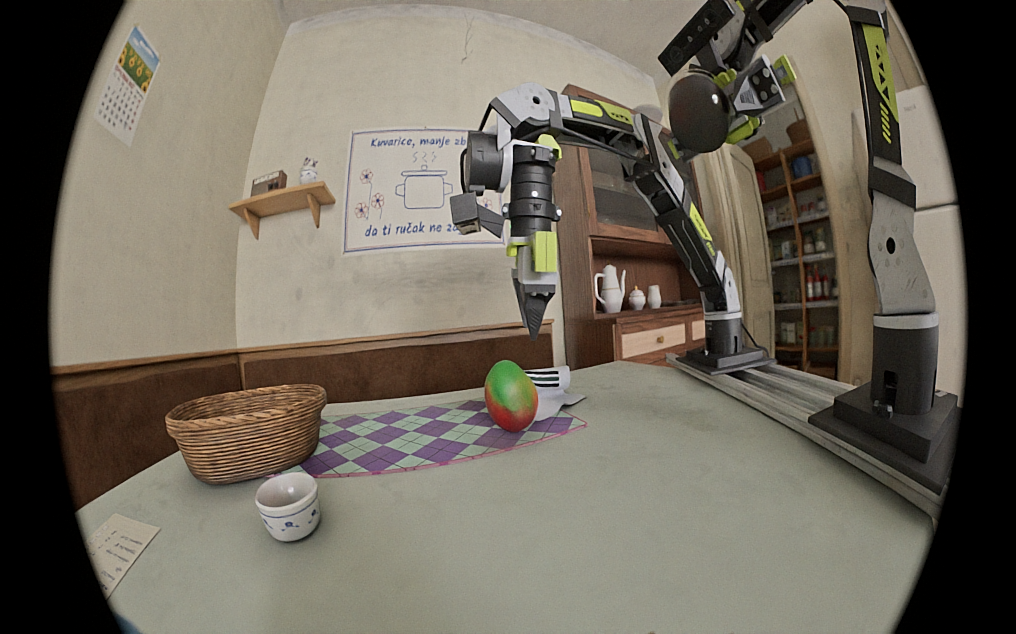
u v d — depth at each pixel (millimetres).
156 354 299
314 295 988
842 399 104
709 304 483
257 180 773
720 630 58
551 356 1287
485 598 119
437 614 106
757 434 203
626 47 1524
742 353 392
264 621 59
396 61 1104
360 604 102
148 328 265
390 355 1047
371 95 1066
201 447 133
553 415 414
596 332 1091
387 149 1096
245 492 163
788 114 1355
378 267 1091
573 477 241
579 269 1187
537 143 308
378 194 1087
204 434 135
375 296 1085
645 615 88
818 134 574
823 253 1164
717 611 69
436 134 1175
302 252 968
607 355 1024
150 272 269
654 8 1111
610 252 1379
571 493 216
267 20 604
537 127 308
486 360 1180
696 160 1566
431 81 1170
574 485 227
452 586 127
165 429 282
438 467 283
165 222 322
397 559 145
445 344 1135
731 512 128
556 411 419
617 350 973
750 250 1476
